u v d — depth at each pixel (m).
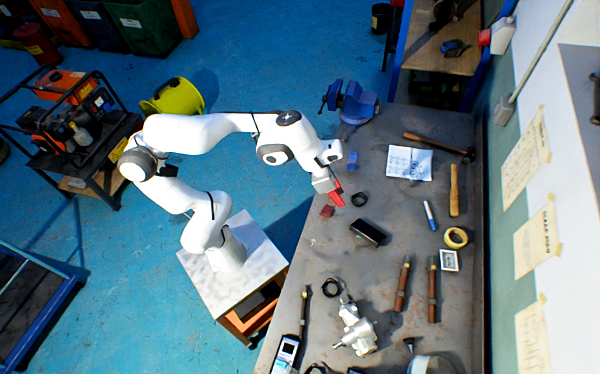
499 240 1.051
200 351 1.876
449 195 1.325
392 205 1.324
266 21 4.050
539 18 1.109
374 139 1.545
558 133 0.823
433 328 1.044
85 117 2.288
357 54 3.494
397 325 1.057
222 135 0.946
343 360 1.009
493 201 1.180
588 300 0.591
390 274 1.157
